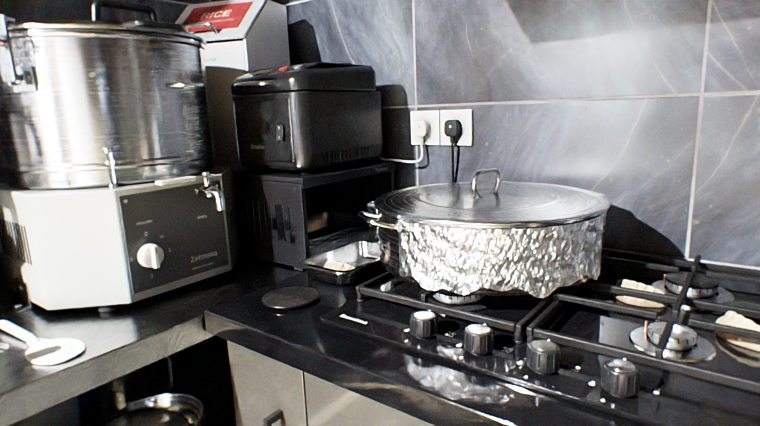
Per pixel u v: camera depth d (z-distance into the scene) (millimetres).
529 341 641
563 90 1015
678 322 697
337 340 700
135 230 850
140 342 751
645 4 900
